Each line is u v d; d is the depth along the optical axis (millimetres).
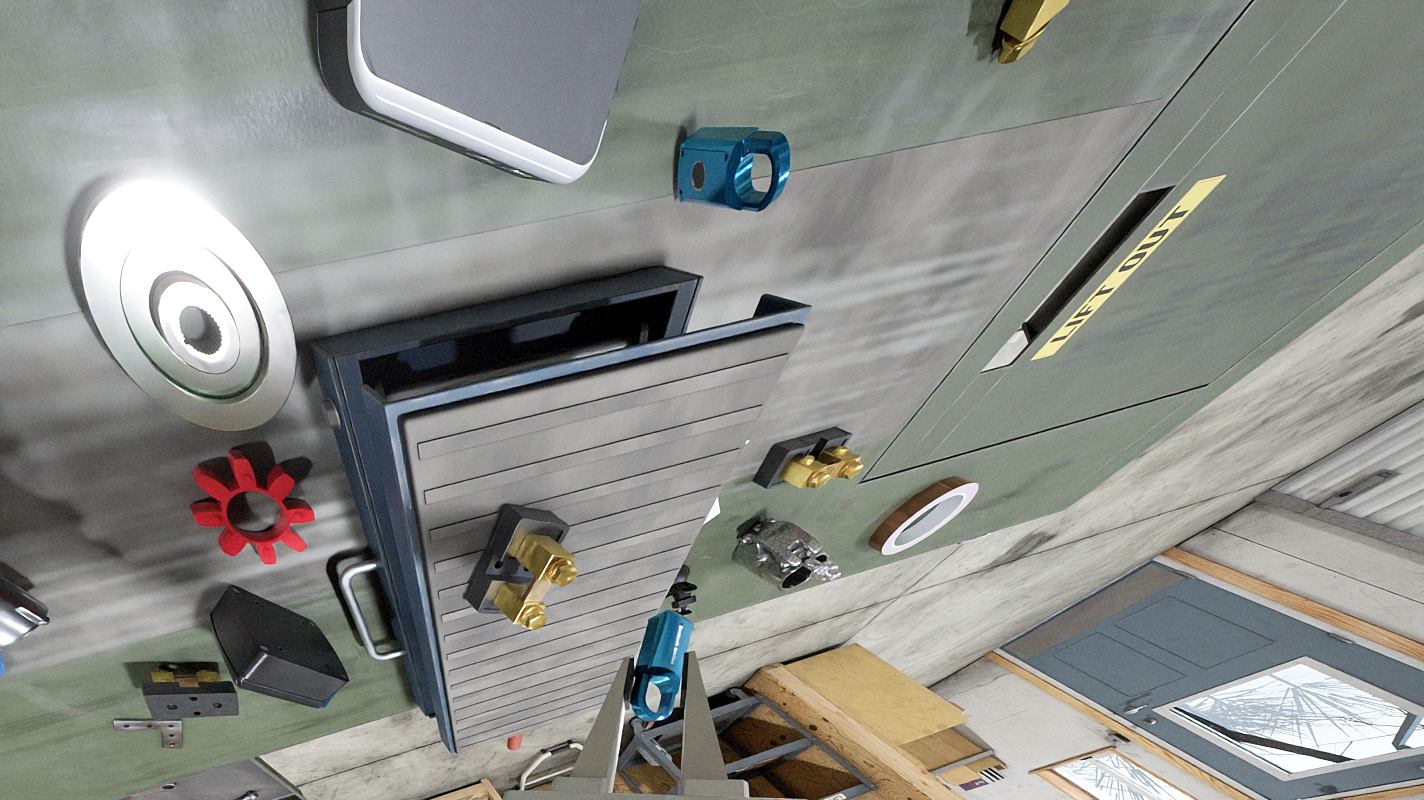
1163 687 2982
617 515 289
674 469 271
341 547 365
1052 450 576
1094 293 384
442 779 2159
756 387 241
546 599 343
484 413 207
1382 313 1279
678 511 305
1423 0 273
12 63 155
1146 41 248
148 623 369
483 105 172
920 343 371
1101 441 595
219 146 183
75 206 184
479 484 237
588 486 262
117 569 322
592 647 428
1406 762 2400
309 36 168
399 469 224
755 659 2094
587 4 160
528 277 251
